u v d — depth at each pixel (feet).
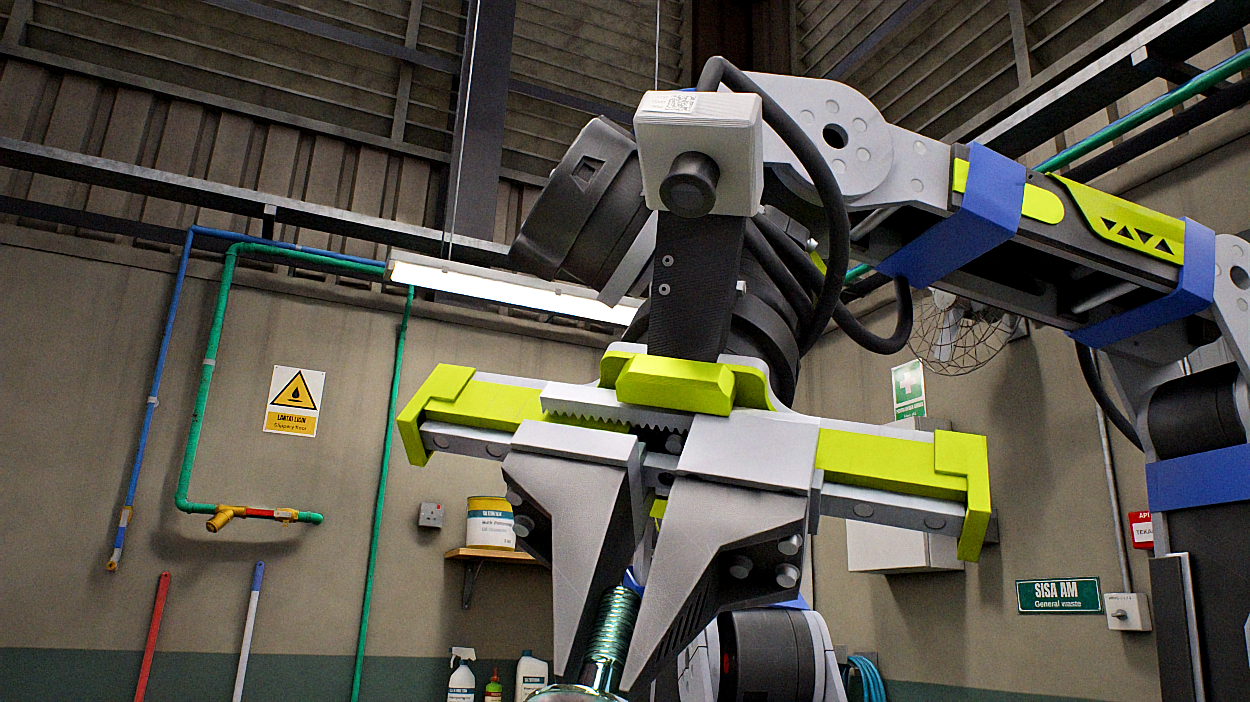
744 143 0.789
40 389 9.035
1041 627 7.384
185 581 9.080
